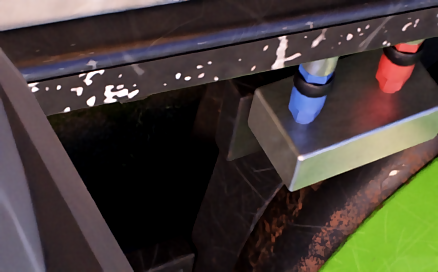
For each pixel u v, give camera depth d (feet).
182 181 6.428
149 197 7.694
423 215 3.755
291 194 4.164
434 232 3.724
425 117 3.489
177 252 4.832
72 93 0.865
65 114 6.801
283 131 3.388
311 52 0.973
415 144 3.609
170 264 4.811
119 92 0.892
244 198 4.355
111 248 0.185
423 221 3.753
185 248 4.846
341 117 3.430
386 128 3.436
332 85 3.267
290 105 3.374
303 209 4.124
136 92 0.902
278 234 4.242
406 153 3.851
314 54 0.978
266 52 0.941
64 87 0.854
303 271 4.155
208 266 4.810
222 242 4.628
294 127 3.394
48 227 0.167
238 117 3.570
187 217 6.491
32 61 0.830
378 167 3.905
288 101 3.443
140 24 0.879
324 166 3.441
